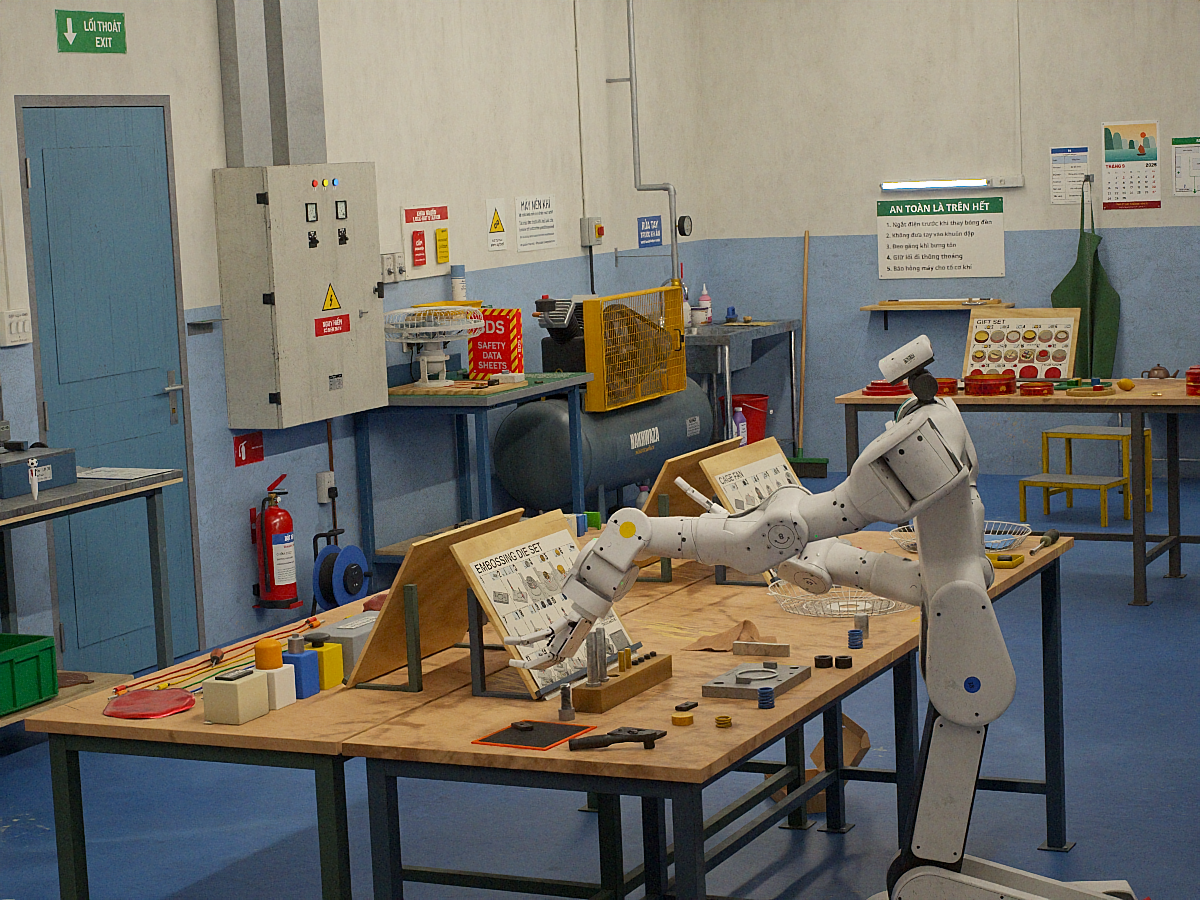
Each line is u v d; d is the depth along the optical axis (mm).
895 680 5182
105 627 8825
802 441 13384
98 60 8745
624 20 12692
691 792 4135
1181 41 12440
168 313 9150
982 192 12991
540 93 11848
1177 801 6676
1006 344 10081
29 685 7633
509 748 4289
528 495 11168
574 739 4248
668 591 5726
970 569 4394
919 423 4173
